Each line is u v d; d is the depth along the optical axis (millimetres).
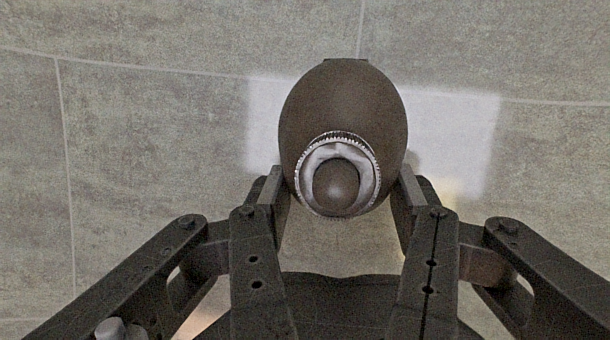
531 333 89
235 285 77
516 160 178
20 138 205
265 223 107
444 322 64
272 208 121
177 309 103
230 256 86
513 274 102
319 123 118
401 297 72
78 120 199
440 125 178
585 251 184
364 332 72
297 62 179
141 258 95
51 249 219
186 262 109
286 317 66
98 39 188
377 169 88
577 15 162
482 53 169
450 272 78
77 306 81
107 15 184
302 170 90
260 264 83
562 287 80
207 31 180
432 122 178
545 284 82
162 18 181
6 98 200
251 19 177
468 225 111
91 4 184
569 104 170
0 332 234
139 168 201
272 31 177
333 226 196
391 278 87
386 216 192
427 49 171
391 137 121
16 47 193
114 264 217
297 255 203
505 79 170
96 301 82
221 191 199
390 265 198
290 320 65
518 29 165
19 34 192
